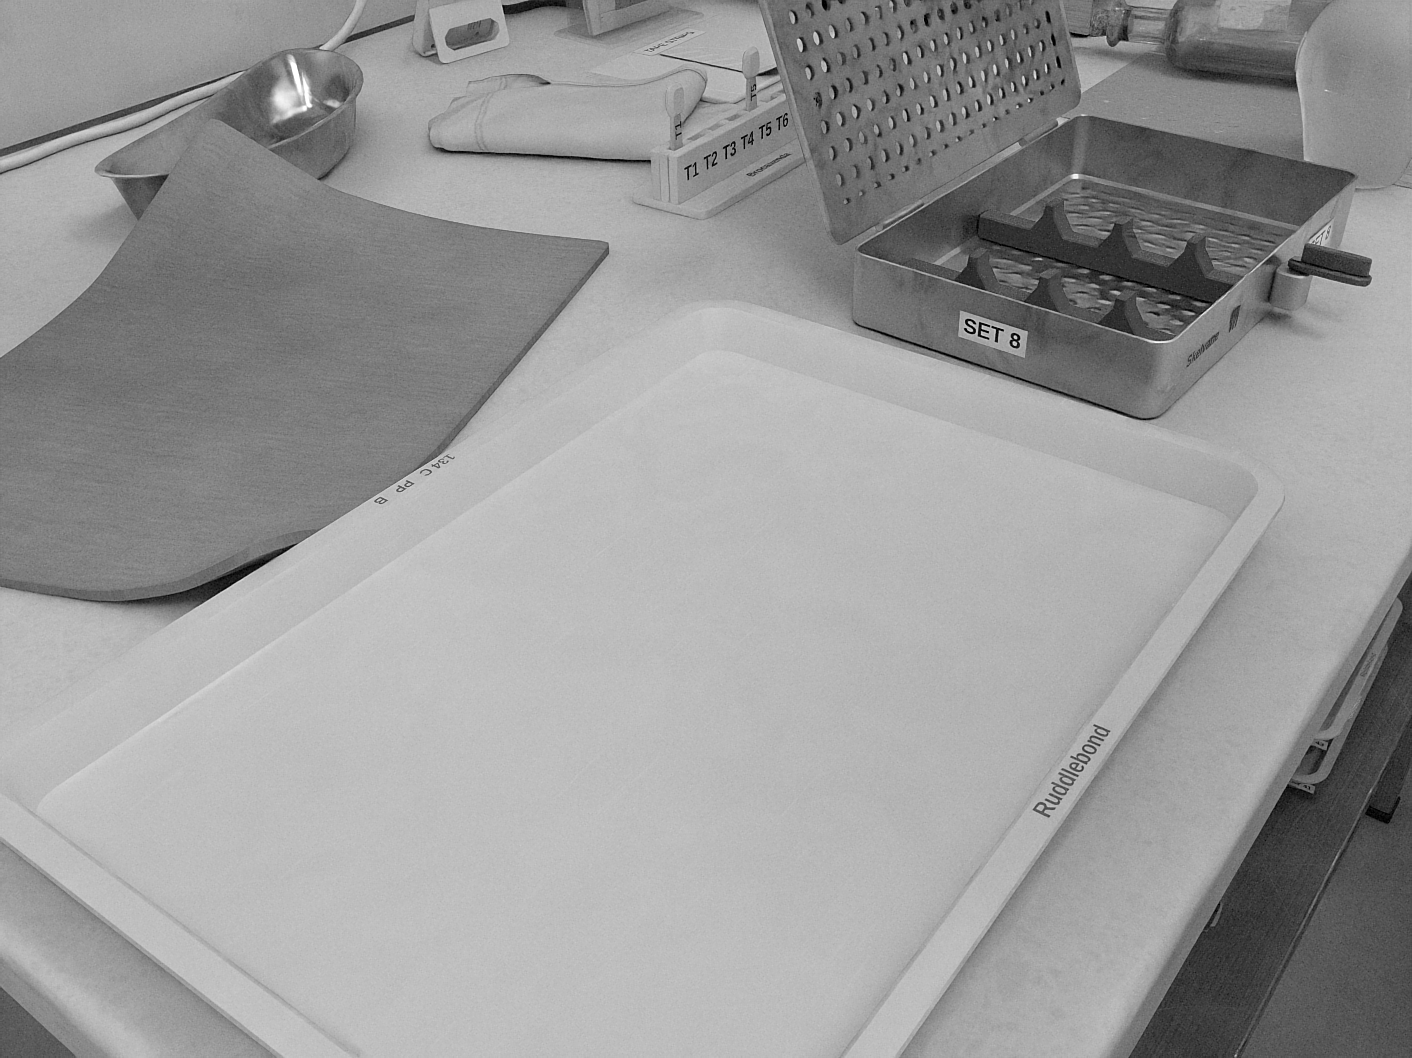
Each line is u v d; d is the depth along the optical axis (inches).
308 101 32.45
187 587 17.23
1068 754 14.05
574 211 27.72
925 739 15.29
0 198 29.02
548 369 22.54
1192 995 41.31
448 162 30.04
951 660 16.34
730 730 15.48
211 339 23.34
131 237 25.33
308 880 13.90
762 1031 12.38
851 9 22.75
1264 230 26.07
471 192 28.65
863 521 18.65
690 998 12.68
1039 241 25.30
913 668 16.24
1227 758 15.15
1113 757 15.21
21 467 20.25
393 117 32.45
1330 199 25.44
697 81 31.33
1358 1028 51.99
